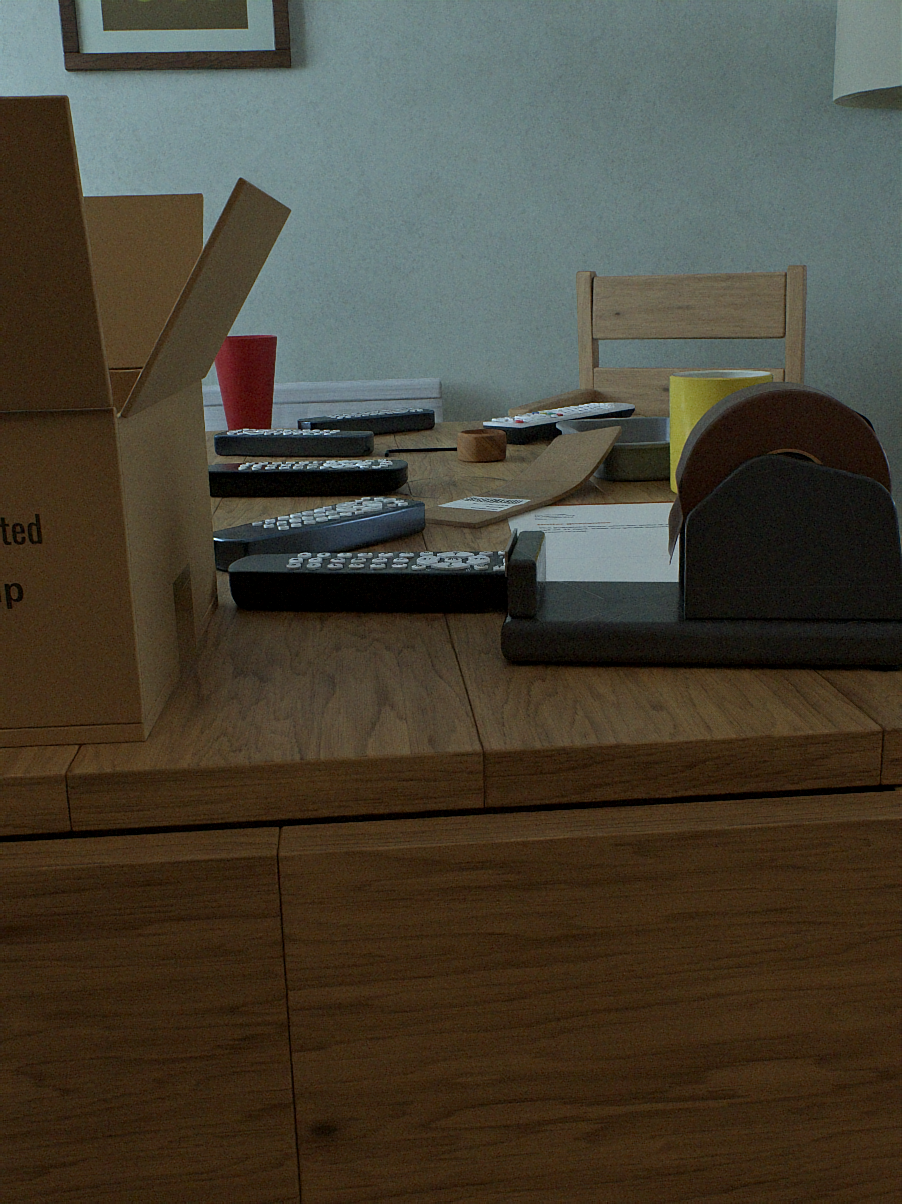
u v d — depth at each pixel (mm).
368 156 2360
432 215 2395
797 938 498
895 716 520
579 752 499
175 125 2320
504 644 595
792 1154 523
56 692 507
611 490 1073
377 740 509
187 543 630
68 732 512
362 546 868
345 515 865
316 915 479
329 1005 489
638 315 2244
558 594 642
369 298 2423
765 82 2383
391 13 2302
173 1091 493
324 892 477
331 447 1315
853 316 2505
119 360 693
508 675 587
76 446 484
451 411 2489
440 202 2390
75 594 498
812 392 569
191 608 633
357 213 2383
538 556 609
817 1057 512
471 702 552
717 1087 512
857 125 2415
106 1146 497
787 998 504
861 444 571
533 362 2478
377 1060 497
